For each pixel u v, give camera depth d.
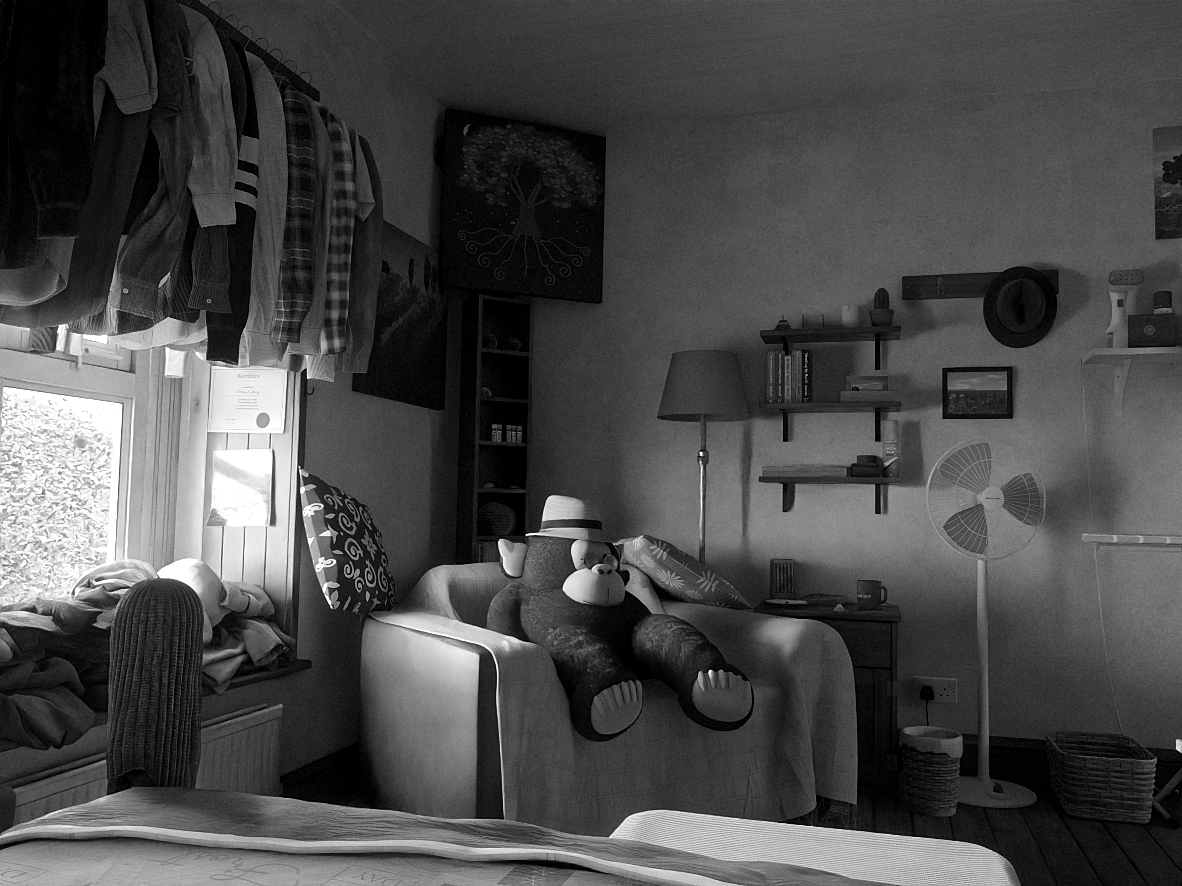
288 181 2.412
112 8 1.863
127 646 1.259
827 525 3.664
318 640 2.966
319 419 2.974
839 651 2.748
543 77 3.603
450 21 3.195
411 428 3.566
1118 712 3.343
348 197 2.620
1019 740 3.419
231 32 2.534
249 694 2.637
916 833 2.825
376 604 2.876
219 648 2.627
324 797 2.964
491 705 2.206
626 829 1.412
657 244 3.933
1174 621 3.315
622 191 3.992
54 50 1.700
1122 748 3.255
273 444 2.853
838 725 2.685
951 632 3.514
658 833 1.411
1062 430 3.459
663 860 1.036
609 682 2.256
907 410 3.613
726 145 3.883
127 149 1.938
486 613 2.908
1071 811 2.993
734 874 0.945
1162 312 3.309
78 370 2.576
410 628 2.596
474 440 3.662
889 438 3.531
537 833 1.108
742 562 3.744
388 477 3.397
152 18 1.947
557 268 3.874
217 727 2.339
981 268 3.576
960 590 3.516
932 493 3.567
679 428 3.852
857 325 3.576
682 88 3.673
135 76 1.906
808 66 3.470
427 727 2.394
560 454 3.984
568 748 2.229
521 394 3.831
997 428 3.521
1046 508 3.455
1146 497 3.368
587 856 0.998
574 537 2.717
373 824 1.087
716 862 1.000
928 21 3.134
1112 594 3.375
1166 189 3.402
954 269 3.603
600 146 3.975
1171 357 3.265
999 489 3.226
